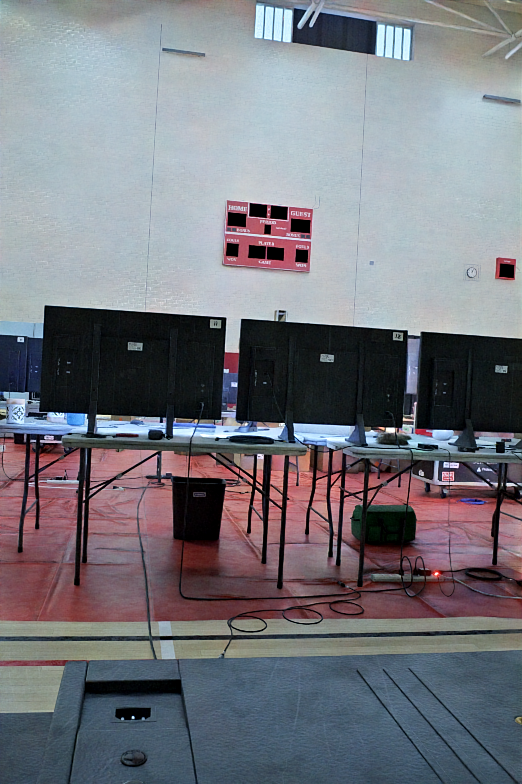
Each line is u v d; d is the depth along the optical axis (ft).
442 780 1.239
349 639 9.054
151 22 62.189
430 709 1.531
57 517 15.757
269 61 64.270
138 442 10.566
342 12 65.644
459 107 67.868
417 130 67.119
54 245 61.182
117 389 11.522
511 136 68.975
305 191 65.226
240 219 63.661
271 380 12.007
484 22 63.001
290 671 1.705
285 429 11.928
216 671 1.682
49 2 60.504
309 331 12.199
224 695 1.552
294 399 12.030
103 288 62.063
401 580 11.956
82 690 1.541
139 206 62.450
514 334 69.567
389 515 14.884
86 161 61.488
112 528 14.950
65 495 18.686
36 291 61.006
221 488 14.302
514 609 10.659
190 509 14.230
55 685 7.211
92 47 61.300
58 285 61.339
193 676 1.645
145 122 62.342
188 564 12.361
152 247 62.761
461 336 12.680
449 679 1.701
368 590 11.332
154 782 1.193
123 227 62.241
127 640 8.597
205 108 63.299
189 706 1.489
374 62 66.145
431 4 67.069
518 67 68.941
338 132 65.666
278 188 64.744
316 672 1.707
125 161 62.114
